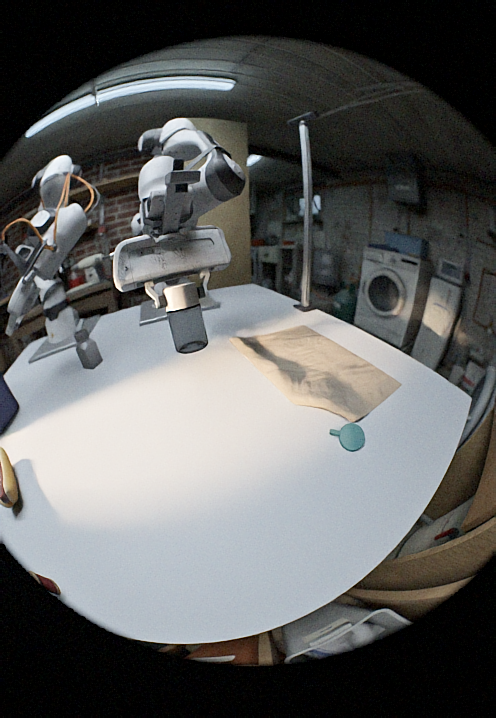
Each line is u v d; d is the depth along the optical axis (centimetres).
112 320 68.1
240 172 27.5
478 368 103.7
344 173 178.9
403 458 19.2
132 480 18.2
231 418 28.3
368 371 36.4
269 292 88.8
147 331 56.2
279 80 29.2
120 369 39.0
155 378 36.4
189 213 27.0
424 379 32.5
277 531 14.2
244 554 12.0
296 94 42.9
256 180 258.2
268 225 373.7
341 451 22.3
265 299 79.0
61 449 19.0
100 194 94.2
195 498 17.5
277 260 296.8
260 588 8.4
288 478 19.8
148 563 9.4
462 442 41.6
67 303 52.8
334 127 78.2
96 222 107.1
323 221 252.0
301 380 33.2
